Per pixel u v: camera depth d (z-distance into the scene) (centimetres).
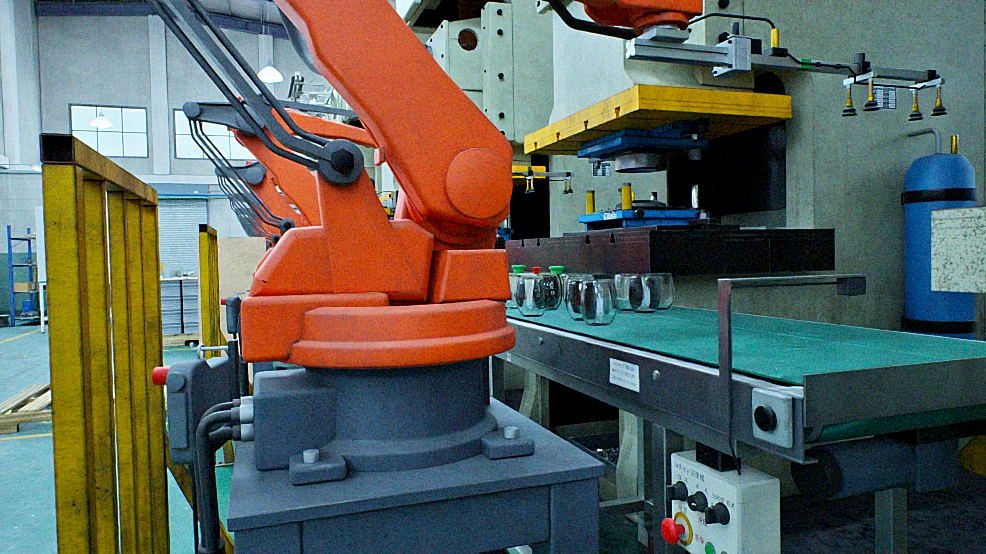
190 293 777.2
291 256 118.0
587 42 290.5
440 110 128.5
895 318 280.9
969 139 293.5
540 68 484.0
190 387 128.3
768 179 336.1
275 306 113.9
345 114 356.9
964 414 88.4
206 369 136.6
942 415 86.8
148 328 156.9
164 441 158.9
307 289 119.0
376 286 123.0
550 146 321.5
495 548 110.6
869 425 82.7
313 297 116.4
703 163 366.9
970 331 260.0
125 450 124.1
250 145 342.1
